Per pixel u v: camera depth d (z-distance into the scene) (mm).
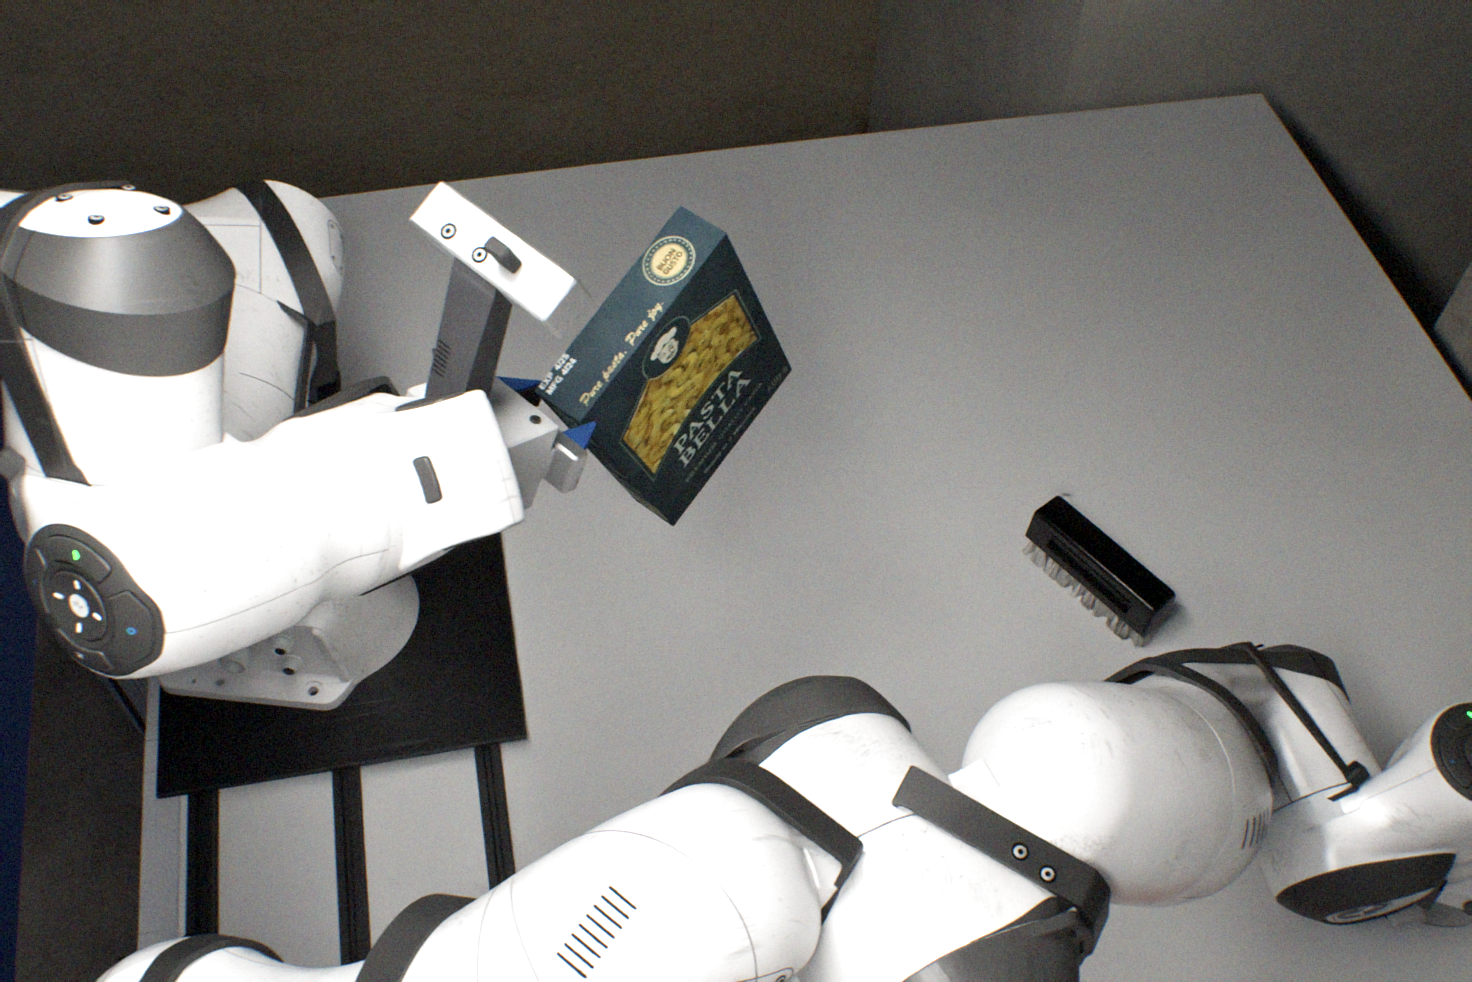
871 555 1271
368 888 1075
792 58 2570
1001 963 578
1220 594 1253
